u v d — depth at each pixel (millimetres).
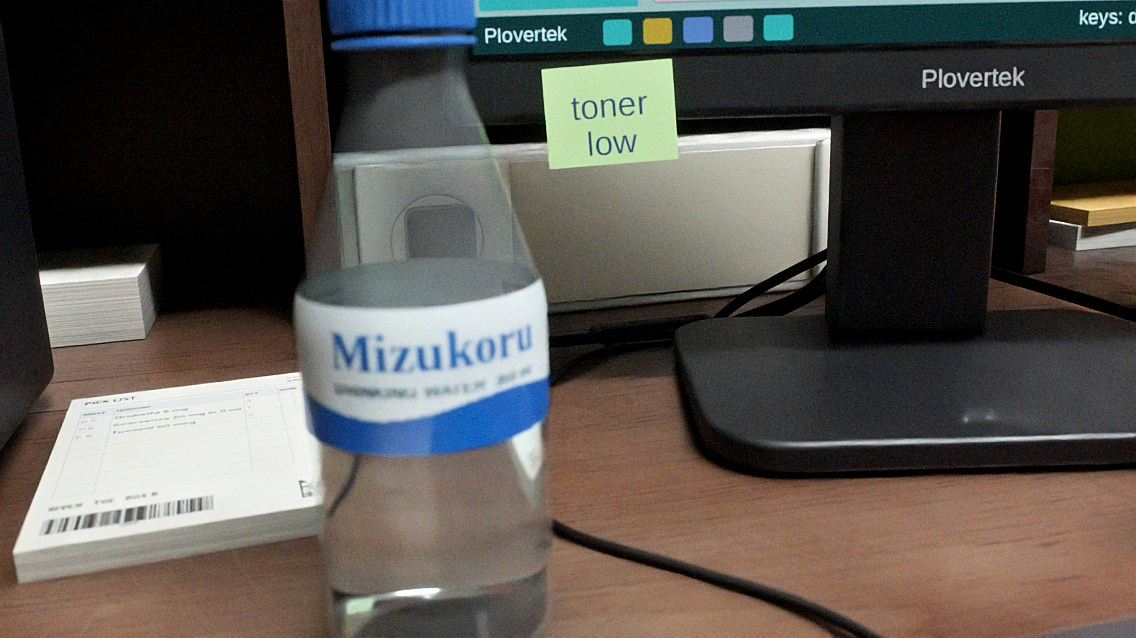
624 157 393
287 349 531
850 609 267
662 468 363
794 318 505
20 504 349
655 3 385
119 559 302
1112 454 344
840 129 454
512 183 559
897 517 319
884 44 386
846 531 311
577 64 390
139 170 691
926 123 445
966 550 296
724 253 602
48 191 679
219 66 690
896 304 466
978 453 345
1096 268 659
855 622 252
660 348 511
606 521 323
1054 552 293
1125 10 381
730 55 388
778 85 389
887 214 455
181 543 307
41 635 266
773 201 602
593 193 572
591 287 585
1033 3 382
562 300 582
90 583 293
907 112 398
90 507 321
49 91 665
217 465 352
